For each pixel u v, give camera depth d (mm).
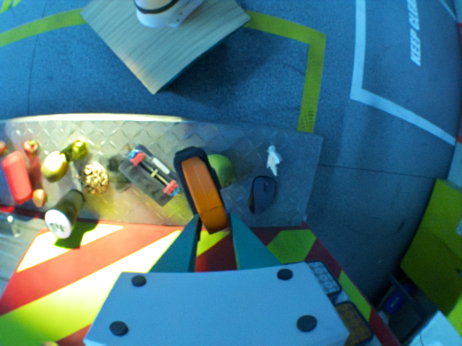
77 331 250
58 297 299
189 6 556
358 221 1551
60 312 270
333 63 1094
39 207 520
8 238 384
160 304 67
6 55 660
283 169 626
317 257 564
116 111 988
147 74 622
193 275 85
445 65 1235
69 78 865
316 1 940
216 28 608
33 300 259
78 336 242
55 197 524
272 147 591
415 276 1684
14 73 733
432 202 1647
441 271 1339
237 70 1032
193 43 614
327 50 1061
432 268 1475
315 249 598
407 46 1115
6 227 409
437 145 1522
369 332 284
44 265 356
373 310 373
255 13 934
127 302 66
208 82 1029
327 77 1119
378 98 1221
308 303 64
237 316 62
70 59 828
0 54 635
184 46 613
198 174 178
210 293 74
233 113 1105
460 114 1481
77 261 409
